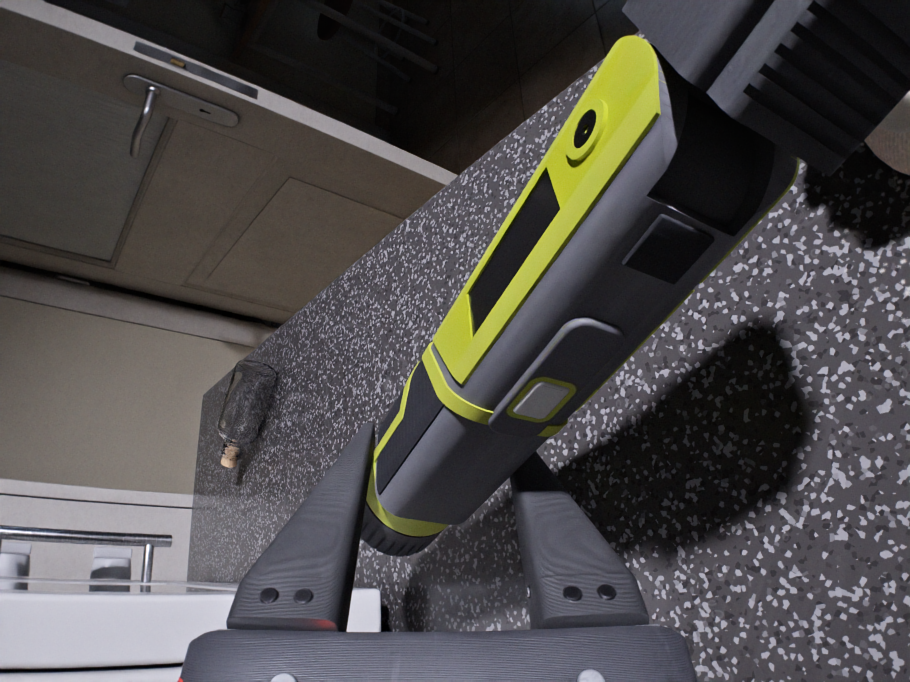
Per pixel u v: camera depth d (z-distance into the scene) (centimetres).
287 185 117.8
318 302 47.9
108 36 79.5
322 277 159.9
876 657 13.6
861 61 7.8
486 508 26.9
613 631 12.2
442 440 16.0
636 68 10.1
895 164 14.6
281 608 13.1
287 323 52.9
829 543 15.3
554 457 24.3
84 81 85.6
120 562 53.6
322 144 105.1
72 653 20.3
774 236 18.4
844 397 15.8
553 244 11.7
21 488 63.8
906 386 14.5
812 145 8.8
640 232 10.8
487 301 14.1
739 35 8.2
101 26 79.1
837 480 15.5
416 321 35.0
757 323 18.4
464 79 213.9
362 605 28.9
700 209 11.0
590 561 14.6
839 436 15.7
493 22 205.9
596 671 11.2
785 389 17.2
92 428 146.4
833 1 7.1
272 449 49.9
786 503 16.5
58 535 45.2
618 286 11.9
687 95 9.7
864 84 8.1
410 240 37.6
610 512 21.5
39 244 138.0
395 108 252.1
